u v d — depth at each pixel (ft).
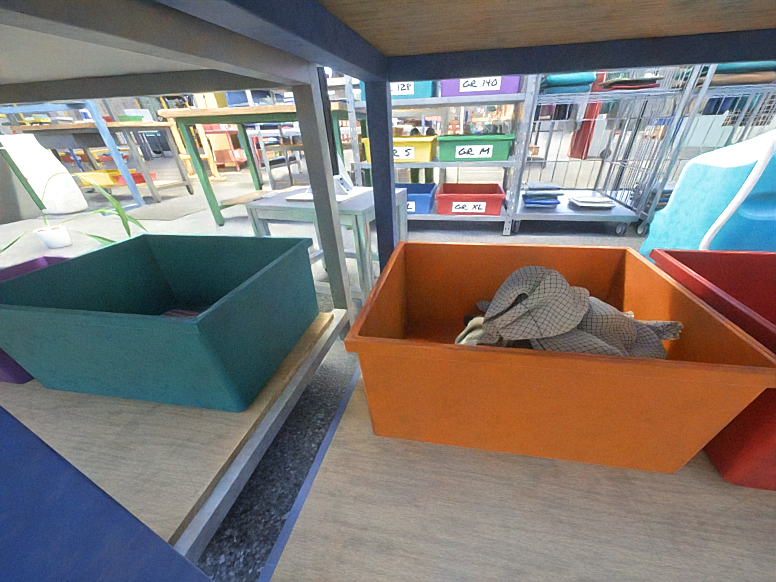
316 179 2.490
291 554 1.320
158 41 1.083
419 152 6.164
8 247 6.473
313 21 1.085
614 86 5.352
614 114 8.083
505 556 1.292
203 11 0.764
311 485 1.633
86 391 2.144
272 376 2.279
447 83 5.453
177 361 1.749
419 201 6.709
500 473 1.599
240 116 6.436
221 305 1.654
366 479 1.592
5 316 1.716
